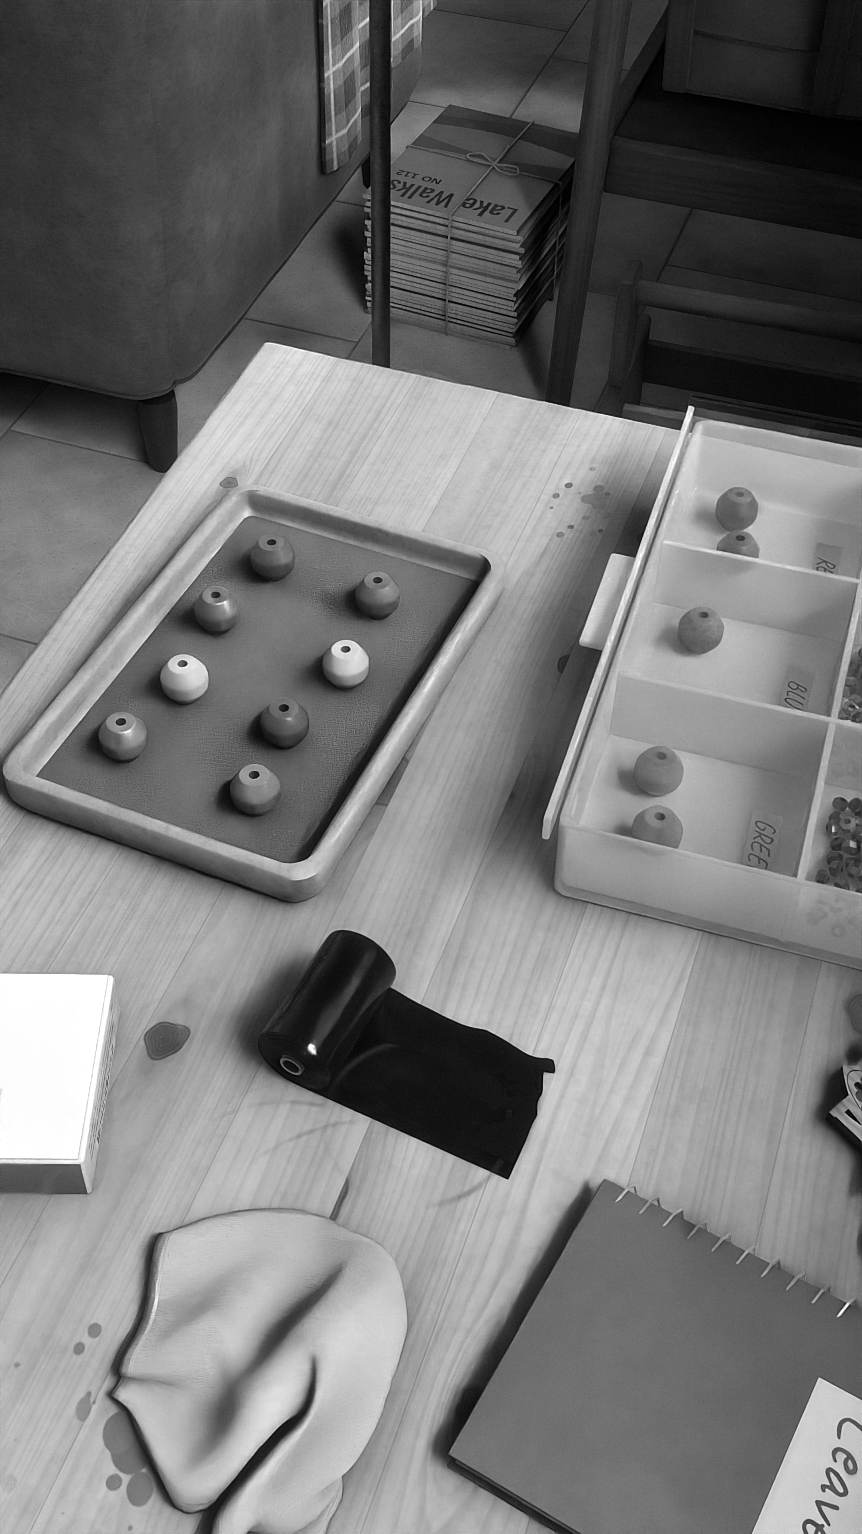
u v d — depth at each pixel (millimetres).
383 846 667
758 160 1913
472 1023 611
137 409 1943
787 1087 595
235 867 640
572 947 635
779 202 1905
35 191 1721
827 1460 497
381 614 740
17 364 1900
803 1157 576
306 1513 484
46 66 1614
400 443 849
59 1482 499
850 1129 573
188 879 654
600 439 854
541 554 792
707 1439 500
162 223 1743
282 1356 499
